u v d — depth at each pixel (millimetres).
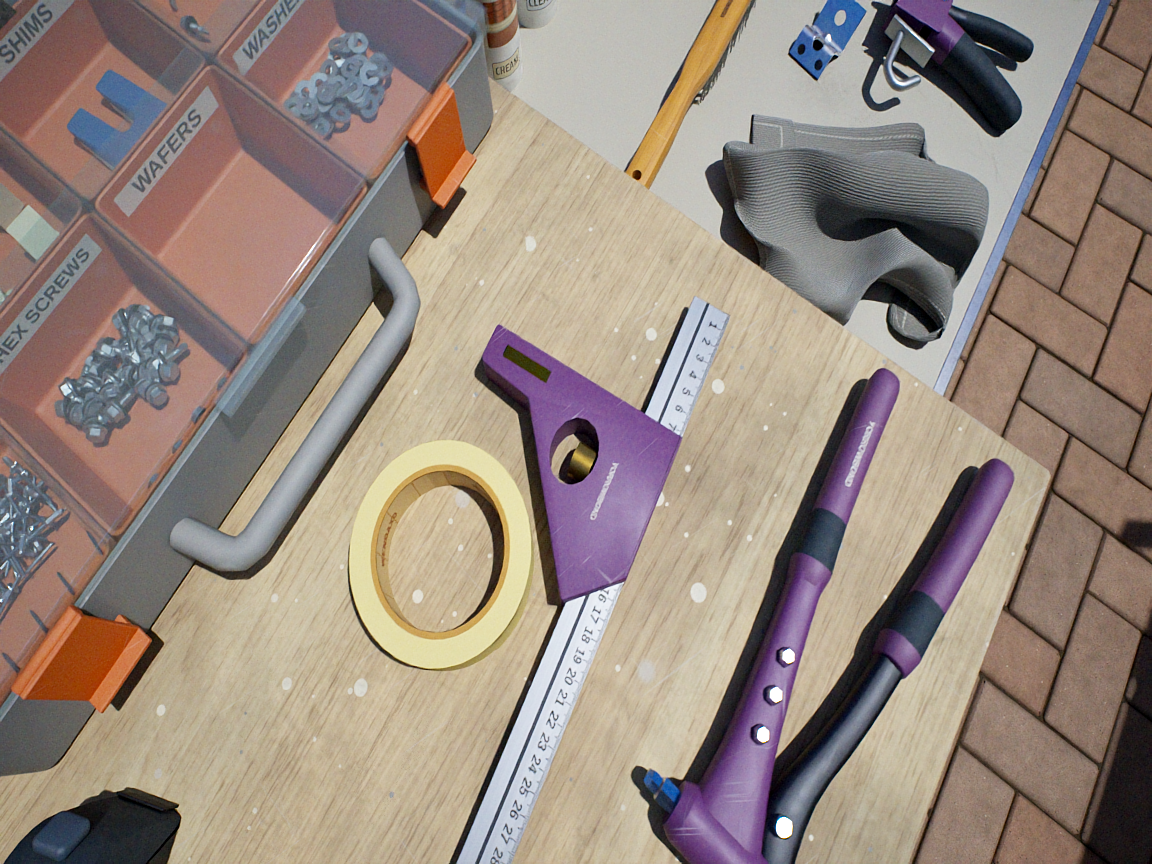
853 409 396
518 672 359
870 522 378
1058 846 1127
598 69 687
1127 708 1183
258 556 346
